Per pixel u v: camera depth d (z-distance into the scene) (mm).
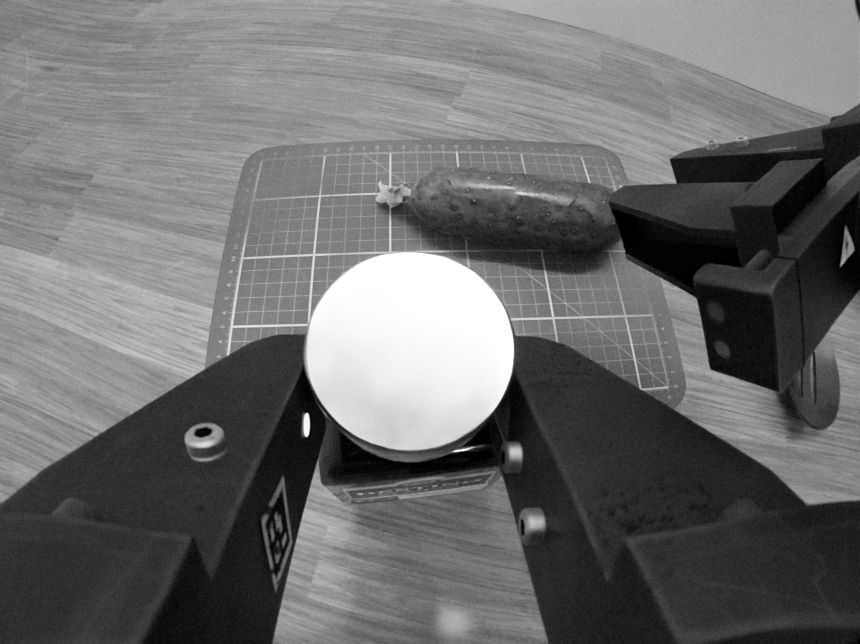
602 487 57
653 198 145
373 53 408
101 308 282
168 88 387
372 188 329
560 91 394
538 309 293
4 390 251
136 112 372
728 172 156
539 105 382
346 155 342
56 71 408
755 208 90
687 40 418
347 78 389
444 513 241
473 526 238
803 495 244
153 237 309
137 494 50
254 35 426
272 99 375
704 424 266
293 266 299
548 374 90
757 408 271
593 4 420
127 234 310
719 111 407
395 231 313
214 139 353
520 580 225
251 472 58
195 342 276
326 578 222
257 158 340
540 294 297
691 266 139
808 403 264
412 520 238
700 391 275
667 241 163
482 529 237
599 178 344
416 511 240
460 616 216
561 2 430
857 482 248
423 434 82
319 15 443
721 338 90
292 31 428
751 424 266
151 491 51
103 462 55
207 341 276
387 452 81
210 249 305
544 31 442
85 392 255
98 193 328
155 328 278
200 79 392
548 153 353
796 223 88
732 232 101
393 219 318
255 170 334
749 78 427
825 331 86
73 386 256
